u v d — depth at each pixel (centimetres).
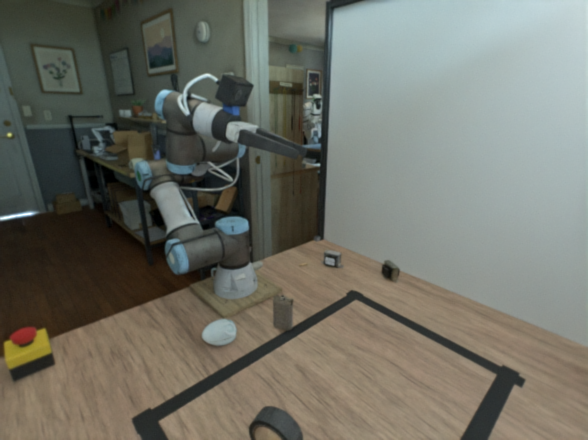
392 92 94.7
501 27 72.0
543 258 75.9
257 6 190.2
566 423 55.4
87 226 351.3
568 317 74.8
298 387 61.8
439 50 82.6
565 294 74.2
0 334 185.8
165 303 87.5
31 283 238.8
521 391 61.6
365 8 95.1
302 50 617.4
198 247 77.1
